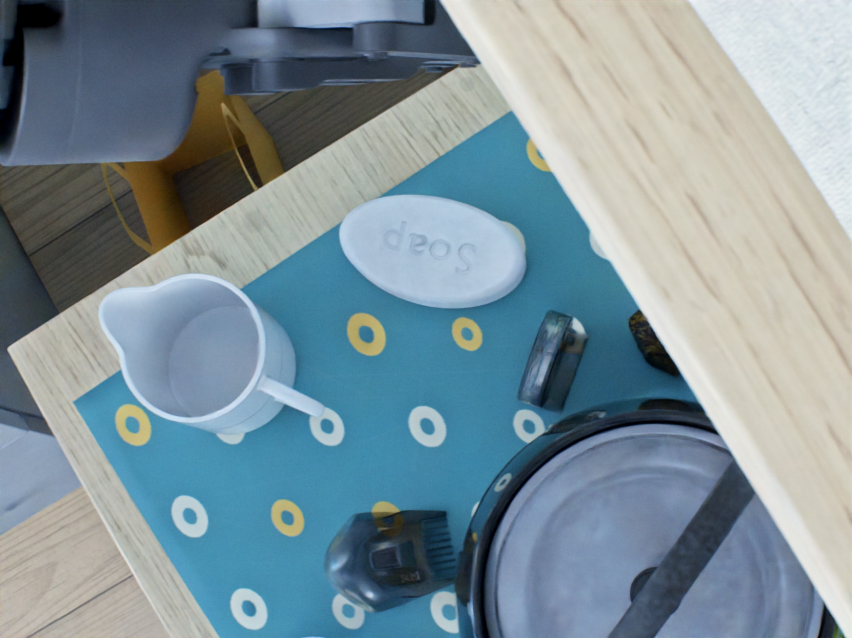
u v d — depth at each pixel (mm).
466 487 876
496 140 902
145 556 886
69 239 1855
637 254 260
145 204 1632
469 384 884
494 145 902
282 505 883
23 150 429
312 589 875
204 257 907
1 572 1806
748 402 255
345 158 908
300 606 874
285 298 900
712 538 652
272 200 909
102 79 419
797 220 259
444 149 904
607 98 265
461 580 732
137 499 891
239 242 907
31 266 1842
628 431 716
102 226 1854
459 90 908
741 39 244
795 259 258
